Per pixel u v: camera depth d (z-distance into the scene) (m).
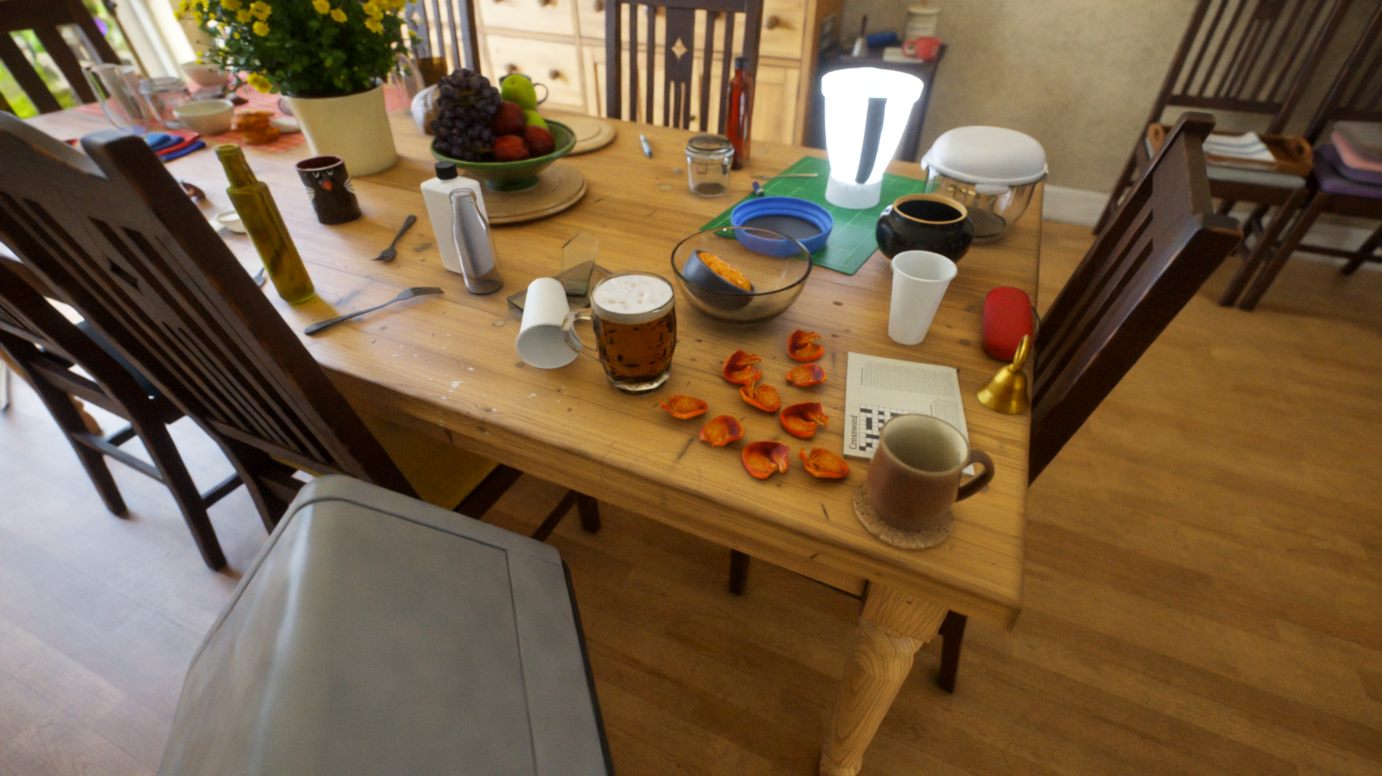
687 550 1.504
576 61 2.910
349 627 0.469
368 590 0.504
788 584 1.433
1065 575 1.455
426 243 1.097
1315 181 2.107
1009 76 2.655
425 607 0.533
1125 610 1.389
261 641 0.470
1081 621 1.368
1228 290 2.305
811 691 1.249
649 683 1.260
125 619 1.372
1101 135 2.646
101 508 1.605
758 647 1.318
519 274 1.015
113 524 1.566
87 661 1.302
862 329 0.896
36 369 1.356
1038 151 1.019
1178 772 1.145
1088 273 1.039
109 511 1.590
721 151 1.198
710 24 1.508
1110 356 0.723
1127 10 2.386
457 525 0.634
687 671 1.279
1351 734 1.200
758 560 1.482
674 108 1.639
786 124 2.681
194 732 0.515
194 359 0.819
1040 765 1.151
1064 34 2.501
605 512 1.592
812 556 0.640
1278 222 2.123
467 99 1.077
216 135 1.514
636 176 1.336
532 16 2.870
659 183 1.307
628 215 1.188
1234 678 1.277
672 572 1.457
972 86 2.730
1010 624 0.578
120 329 0.863
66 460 1.732
